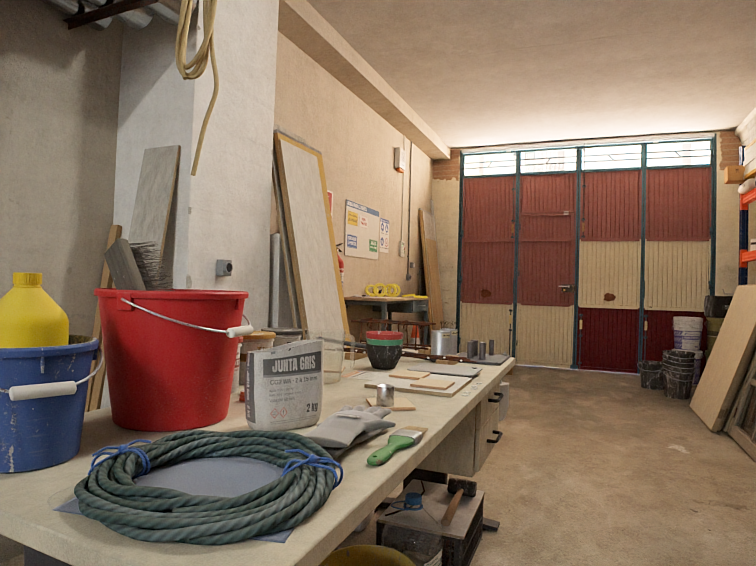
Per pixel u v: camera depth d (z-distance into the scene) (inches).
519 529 79.27
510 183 256.36
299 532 22.19
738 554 70.73
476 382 58.98
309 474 25.74
